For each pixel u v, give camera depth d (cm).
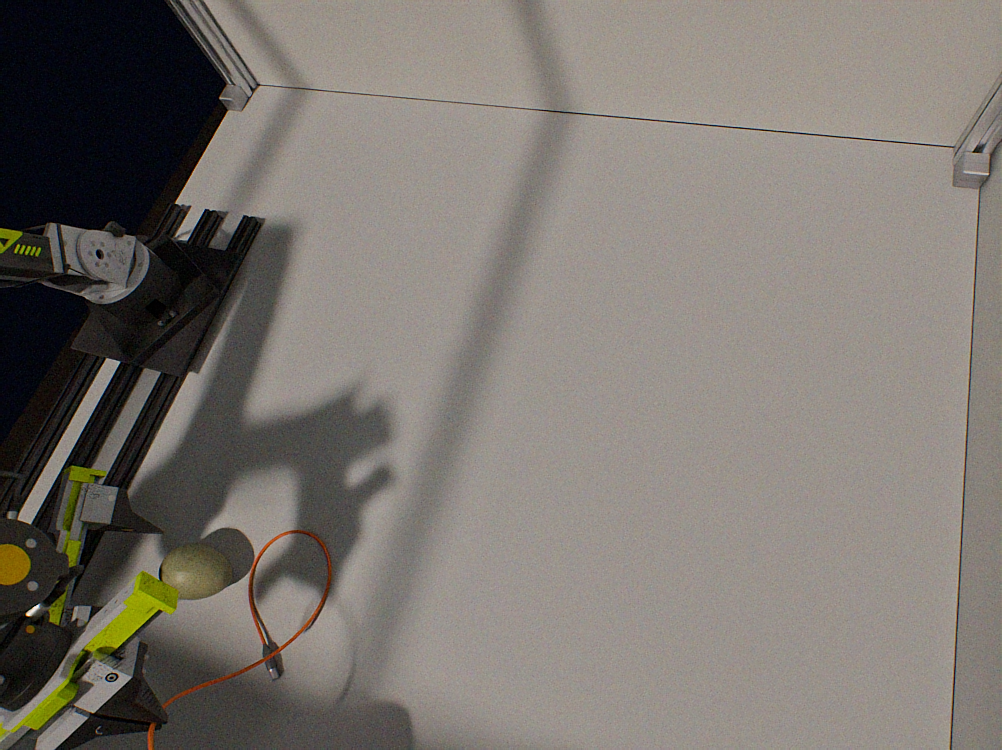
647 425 69.5
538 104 89.8
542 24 77.3
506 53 83.1
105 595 73.5
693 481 66.2
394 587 67.6
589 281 78.0
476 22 80.0
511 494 69.3
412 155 91.8
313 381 79.7
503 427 72.5
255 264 89.2
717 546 63.3
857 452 64.3
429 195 88.2
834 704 56.3
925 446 63.3
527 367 75.0
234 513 74.6
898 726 54.8
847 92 73.5
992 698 49.0
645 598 62.6
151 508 76.9
